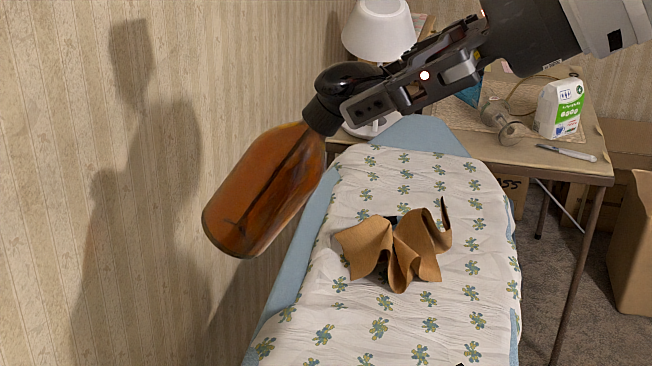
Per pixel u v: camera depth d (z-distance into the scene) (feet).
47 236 2.098
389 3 5.727
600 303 7.951
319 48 5.995
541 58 1.544
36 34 1.911
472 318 3.429
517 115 6.607
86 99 2.222
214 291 3.865
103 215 2.439
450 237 3.689
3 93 1.802
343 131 6.280
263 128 4.466
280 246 5.451
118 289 2.637
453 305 3.504
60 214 2.155
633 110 9.405
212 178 3.576
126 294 2.715
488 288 3.624
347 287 3.585
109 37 2.318
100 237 2.438
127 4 2.414
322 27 6.007
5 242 1.893
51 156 2.063
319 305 3.419
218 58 3.429
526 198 9.843
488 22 1.564
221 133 3.628
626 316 7.775
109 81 2.357
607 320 7.709
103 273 2.496
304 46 5.379
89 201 2.327
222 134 3.646
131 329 2.805
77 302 2.334
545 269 8.461
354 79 1.663
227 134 3.732
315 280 3.565
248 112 4.077
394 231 3.757
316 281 3.561
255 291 4.821
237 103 3.839
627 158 9.541
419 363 3.155
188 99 3.101
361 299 3.510
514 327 3.401
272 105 4.622
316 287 3.529
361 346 3.230
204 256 3.611
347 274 3.675
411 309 3.464
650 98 9.277
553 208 9.640
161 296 3.084
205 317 3.763
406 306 3.481
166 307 3.162
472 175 4.609
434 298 3.544
